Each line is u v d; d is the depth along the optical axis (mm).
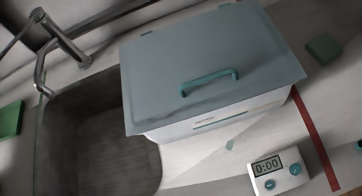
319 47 451
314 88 430
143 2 607
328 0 524
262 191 352
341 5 503
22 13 549
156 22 671
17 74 725
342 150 354
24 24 583
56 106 689
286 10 549
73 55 613
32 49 644
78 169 700
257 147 414
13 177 560
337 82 417
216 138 448
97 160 697
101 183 653
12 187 543
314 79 439
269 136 416
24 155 586
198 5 654
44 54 468
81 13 617
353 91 396
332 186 331
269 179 356
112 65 639
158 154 467
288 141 399
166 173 443
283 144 400
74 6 589
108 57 661
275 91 355
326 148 367
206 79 329
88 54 701
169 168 447
